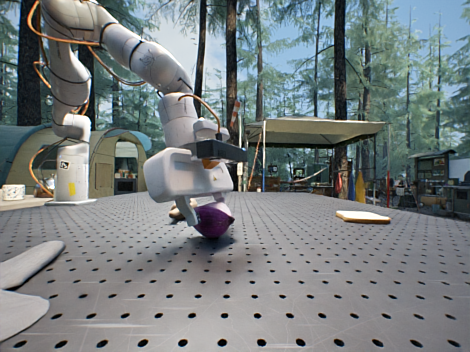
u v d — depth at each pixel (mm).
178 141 346
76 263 241
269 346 125
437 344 130
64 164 722
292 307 164
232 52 6786
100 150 4037
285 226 453
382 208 778
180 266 237
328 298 177
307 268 237
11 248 290
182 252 283
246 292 185
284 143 6585
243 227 439
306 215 600
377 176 31526
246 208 729
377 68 17096
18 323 139
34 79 7451
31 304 160
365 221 489
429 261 264
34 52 7433
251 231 406
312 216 584
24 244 307
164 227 426
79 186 747
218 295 179
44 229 395
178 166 315
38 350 121
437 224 499
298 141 6505
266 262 253
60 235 355
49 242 251
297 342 131
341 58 7094
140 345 128
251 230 414
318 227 447
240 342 128
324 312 158
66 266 233
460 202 4938
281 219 535
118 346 124
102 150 4093
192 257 266
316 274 222
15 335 131
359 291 189
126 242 322
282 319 149
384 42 16683
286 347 124
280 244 326
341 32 7067
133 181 5818
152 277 210
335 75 7254
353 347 126
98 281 200
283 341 129
